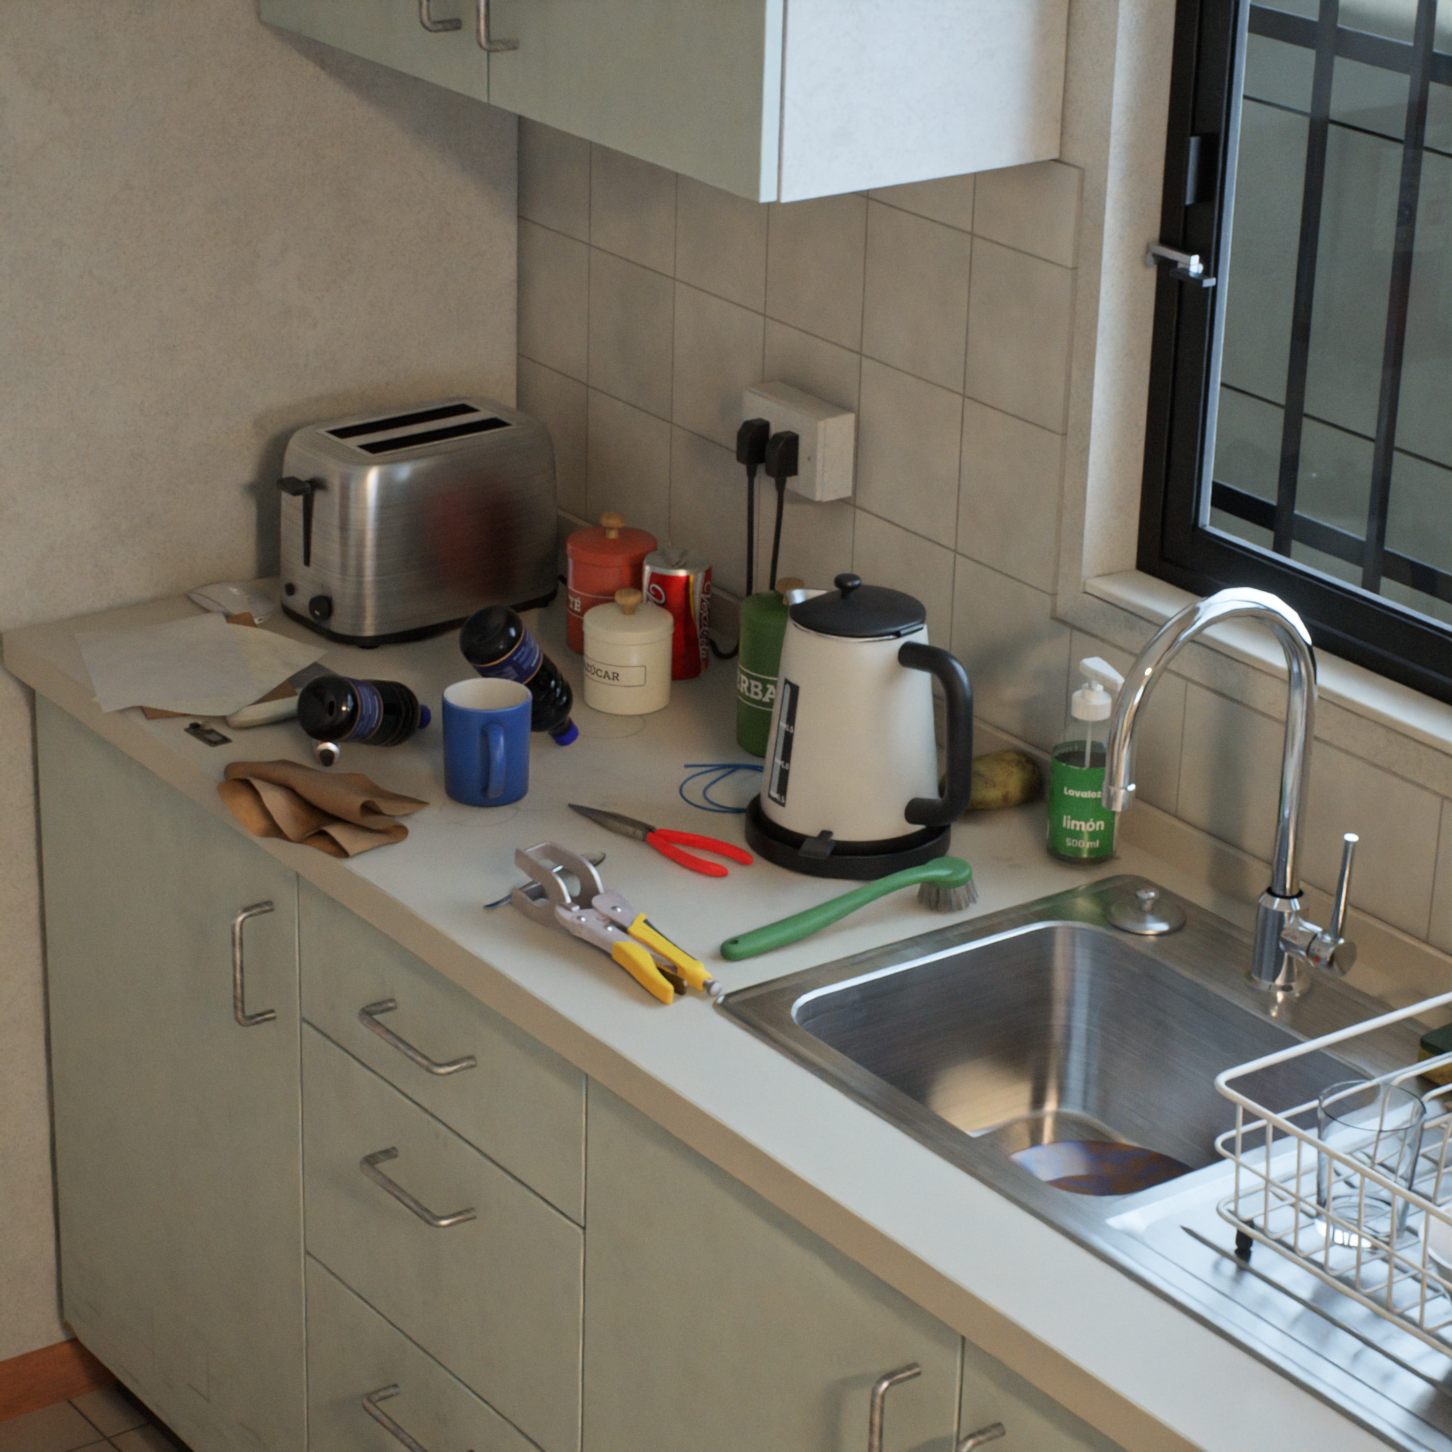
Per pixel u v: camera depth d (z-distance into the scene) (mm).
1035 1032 3175
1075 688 3342
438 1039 3202
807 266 3539
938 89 3118
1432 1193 2751
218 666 3632
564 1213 3098
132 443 3748
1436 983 3030
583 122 3231
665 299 3742
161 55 3628
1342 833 3098
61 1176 3937
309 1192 3465
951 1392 2684
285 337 3814
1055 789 3236
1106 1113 3172
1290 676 2946
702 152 3097
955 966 3102
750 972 3053
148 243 3686
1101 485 3295
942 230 3364
